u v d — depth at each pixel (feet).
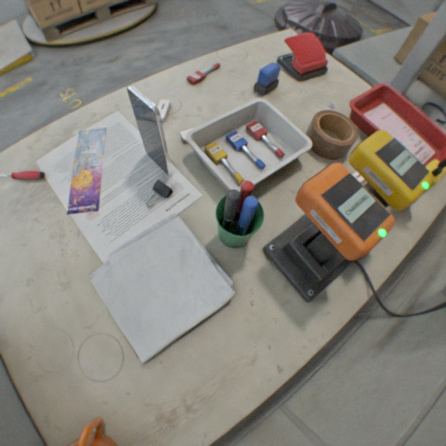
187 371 1.155
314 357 1.367
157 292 1.252
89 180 1.511
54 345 1.139
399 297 1.217
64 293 1.246
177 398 1.101
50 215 1.409
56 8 5.662
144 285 1.261
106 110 1.760
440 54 2.497
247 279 1.355
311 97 1.973
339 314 1.312
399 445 0.472
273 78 1.846
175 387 1.121
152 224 1.432
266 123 1.760
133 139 1.660
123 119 1.726
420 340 0.780
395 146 1.053
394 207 1.063
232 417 1.084
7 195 1.437
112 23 6.786
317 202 0.924
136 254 1.319
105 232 1.391
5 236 1.333
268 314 1.290
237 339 1.231
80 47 6.613
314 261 1.232
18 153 1.567
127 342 1.184
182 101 1.839
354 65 2.832
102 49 6.588
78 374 1.099
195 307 1.228
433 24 1.861
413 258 1.526
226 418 1.081
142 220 1.437
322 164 1.700
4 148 5.015
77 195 1.466
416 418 0.507
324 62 2.017
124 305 1.224
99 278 1.272
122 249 1.329
